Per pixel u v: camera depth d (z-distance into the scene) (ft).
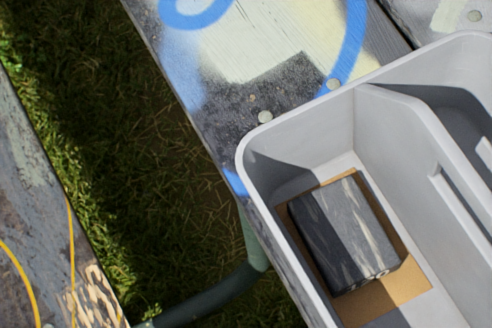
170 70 2.925
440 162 2.062
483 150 2.731
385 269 2.505
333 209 2.584
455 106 2.784
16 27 5.830
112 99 5.714
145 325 4.963
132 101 5.690
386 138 2.365
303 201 2.599
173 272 5.173
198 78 2.907
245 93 2.873
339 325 2.534
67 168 5.494
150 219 5.222
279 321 4.978
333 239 2.546
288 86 2.875
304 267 2.611
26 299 3.680
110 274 5.203
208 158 5.509
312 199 2.600
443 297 2.550
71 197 5.317
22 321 3.642
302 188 2.714
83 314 3.638
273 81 2.886
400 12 2.973
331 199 2.597
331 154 2.711
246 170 2.393
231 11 3.007
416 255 2.606
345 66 2.893
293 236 2.646
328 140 2.622
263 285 5.153
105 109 5.637
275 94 2.865
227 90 2.882
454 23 2.935
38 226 3.810
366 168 2.710
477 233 2.132
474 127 2.763
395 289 2.562
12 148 3.972
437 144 2.023
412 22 2.948
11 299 3.683
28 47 5.873
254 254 4.528
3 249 3.776
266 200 2.682
